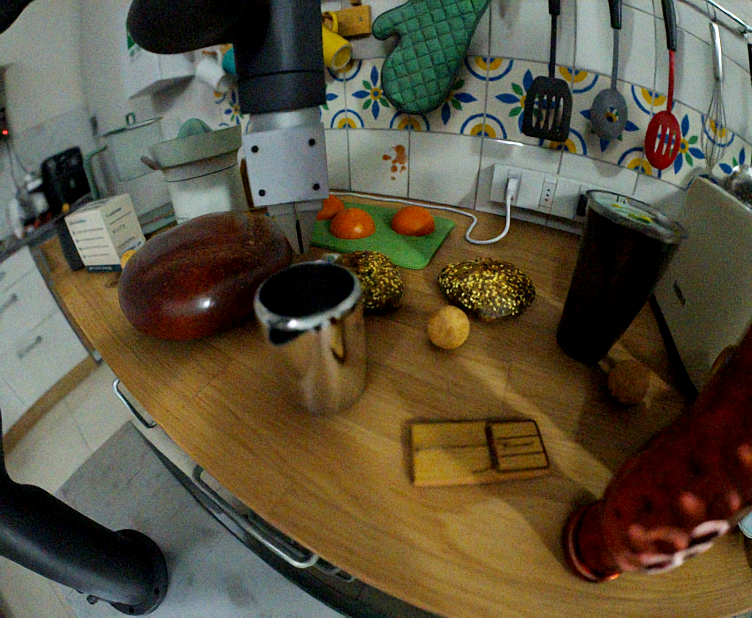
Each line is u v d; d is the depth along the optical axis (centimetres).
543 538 13.8
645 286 17.7
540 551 13.1
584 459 17.5
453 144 52.5
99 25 73.5
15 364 84.8
